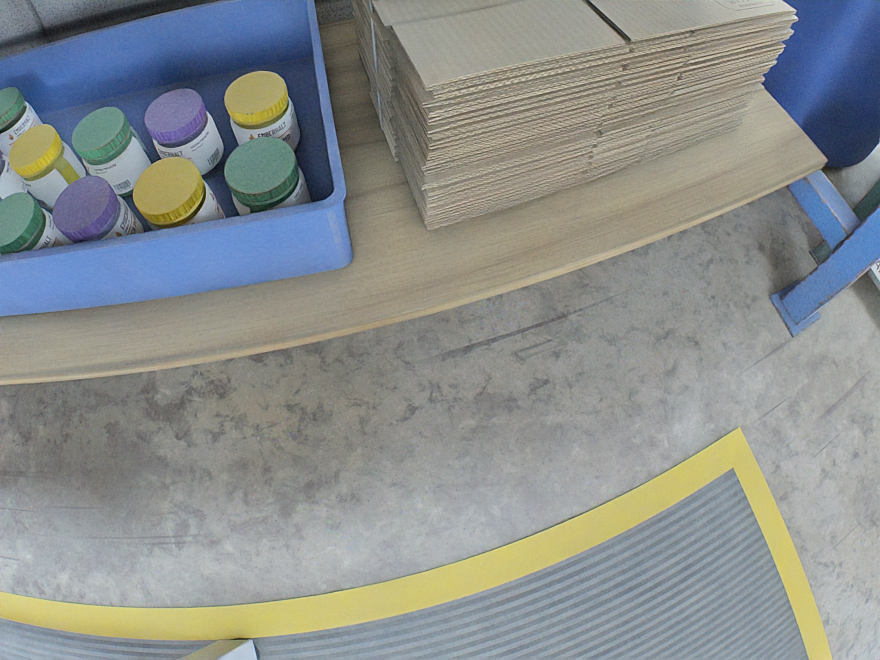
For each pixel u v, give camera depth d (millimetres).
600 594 352
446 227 471
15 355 364
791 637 245
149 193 396
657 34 371
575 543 399
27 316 395
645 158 512
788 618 266
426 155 392
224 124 573
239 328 401
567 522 420
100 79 592
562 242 454
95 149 435
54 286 366
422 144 400
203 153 486
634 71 388
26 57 532
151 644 302
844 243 451
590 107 408
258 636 329
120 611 327
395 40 408
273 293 425
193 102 476
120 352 379
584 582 364
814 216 504
